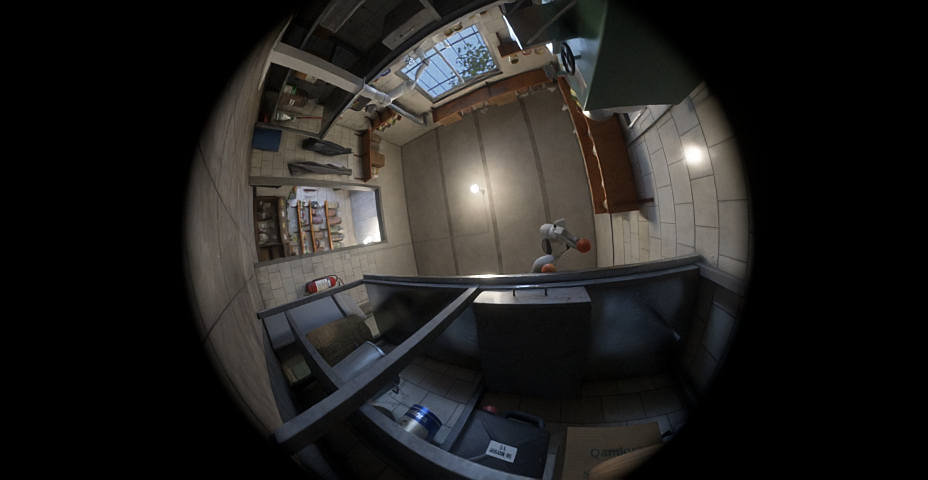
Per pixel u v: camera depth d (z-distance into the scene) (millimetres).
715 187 236
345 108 1263
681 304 389
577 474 139
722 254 228
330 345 668
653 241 734
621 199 908
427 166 3192
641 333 483
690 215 399
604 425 342
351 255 2297
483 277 794
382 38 711
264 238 2508
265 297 1134
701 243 342
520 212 2546
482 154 2683
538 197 2399
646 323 473
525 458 203
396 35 708
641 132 615
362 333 856
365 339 857
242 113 261
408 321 1084
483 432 285
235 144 279
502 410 583
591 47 201
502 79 1895
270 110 1084
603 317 566
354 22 684
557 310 487
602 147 913
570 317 470
